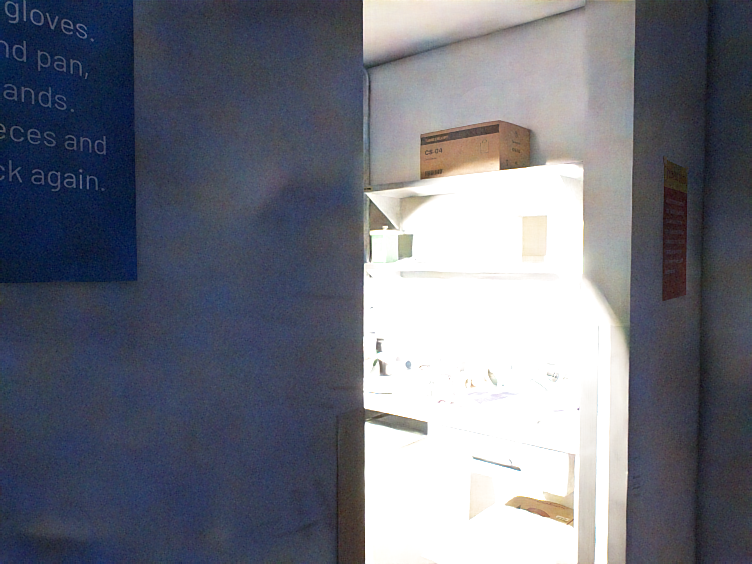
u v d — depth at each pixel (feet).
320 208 1.937
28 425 1.271
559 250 7.753
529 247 8.032
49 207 1.281
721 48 6.449
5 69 1.210
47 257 1.279
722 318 6.539
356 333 2.093
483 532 6.539
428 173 8.037
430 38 8.501
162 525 1.525
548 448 5.509
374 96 9.761
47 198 1.277
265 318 1.770
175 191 1.527
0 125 1.206
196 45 1.563
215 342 1.635
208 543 1.635
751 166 6.306
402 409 6.644
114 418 1.418
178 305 1.543
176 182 1.528
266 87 1.749
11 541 1.251
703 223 6.626
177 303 1.540
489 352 8.016
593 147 4.726
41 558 1.299
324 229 1.954
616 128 4.602
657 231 5.142
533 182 7.586
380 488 6.827
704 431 6.699
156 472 1.507
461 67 8.637
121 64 1.400
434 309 9.117
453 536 6.616
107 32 1.372
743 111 6.335
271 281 1.784
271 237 1.779
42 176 1.269
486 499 8.628
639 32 4.578
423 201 9.180
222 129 1.633
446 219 8.909
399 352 9.493
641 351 4.864
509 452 5.851
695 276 6.381
